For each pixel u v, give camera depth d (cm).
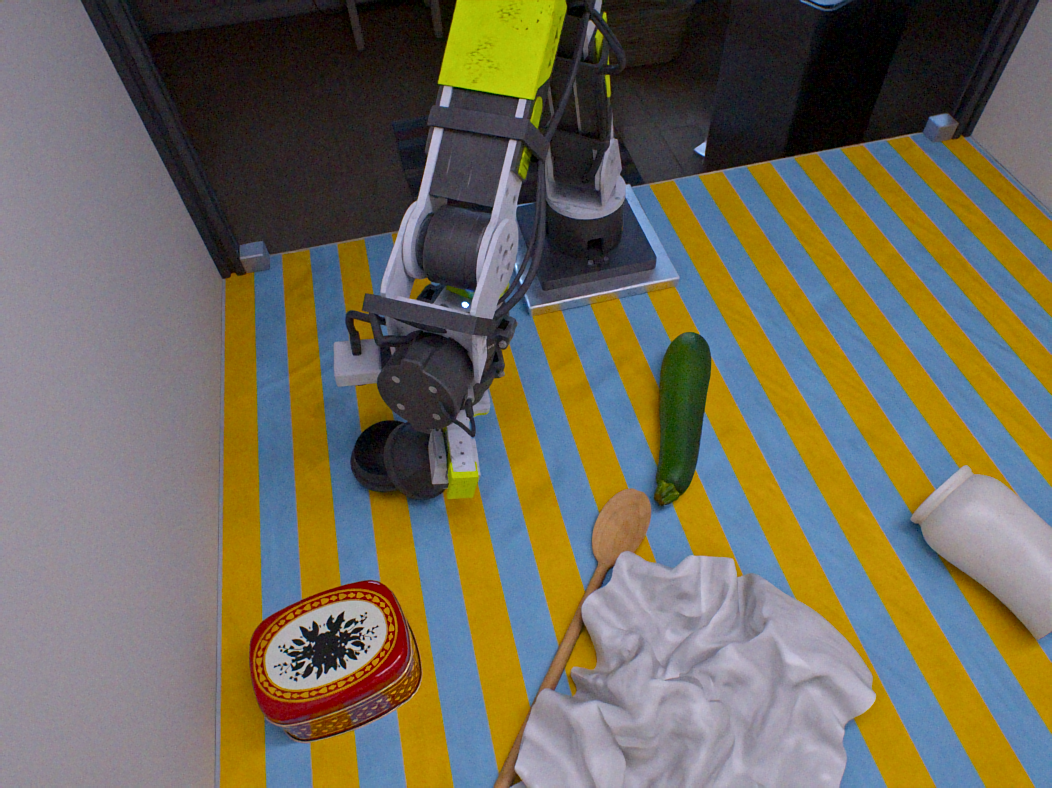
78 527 45.8
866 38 188.0
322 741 59.3
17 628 37.8
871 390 78.6
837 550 67.7
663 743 55.2
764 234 94.1
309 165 247.4
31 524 41.0
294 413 79.4
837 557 67.3
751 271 90.1
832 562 67.0
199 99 274.7
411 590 66.8
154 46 300.1
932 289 87.2
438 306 51.2
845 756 54.3
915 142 104.7
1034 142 94.9
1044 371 79.3
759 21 185.9
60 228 52.1
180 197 82.3
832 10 170.7
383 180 241.0
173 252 75.7
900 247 91.8
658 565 63.0
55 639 40.9
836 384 79.2
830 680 55.0
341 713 56.2
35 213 49.0
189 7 301.2
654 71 275.5
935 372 79.7
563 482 73.1
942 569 66.3
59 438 45.9
